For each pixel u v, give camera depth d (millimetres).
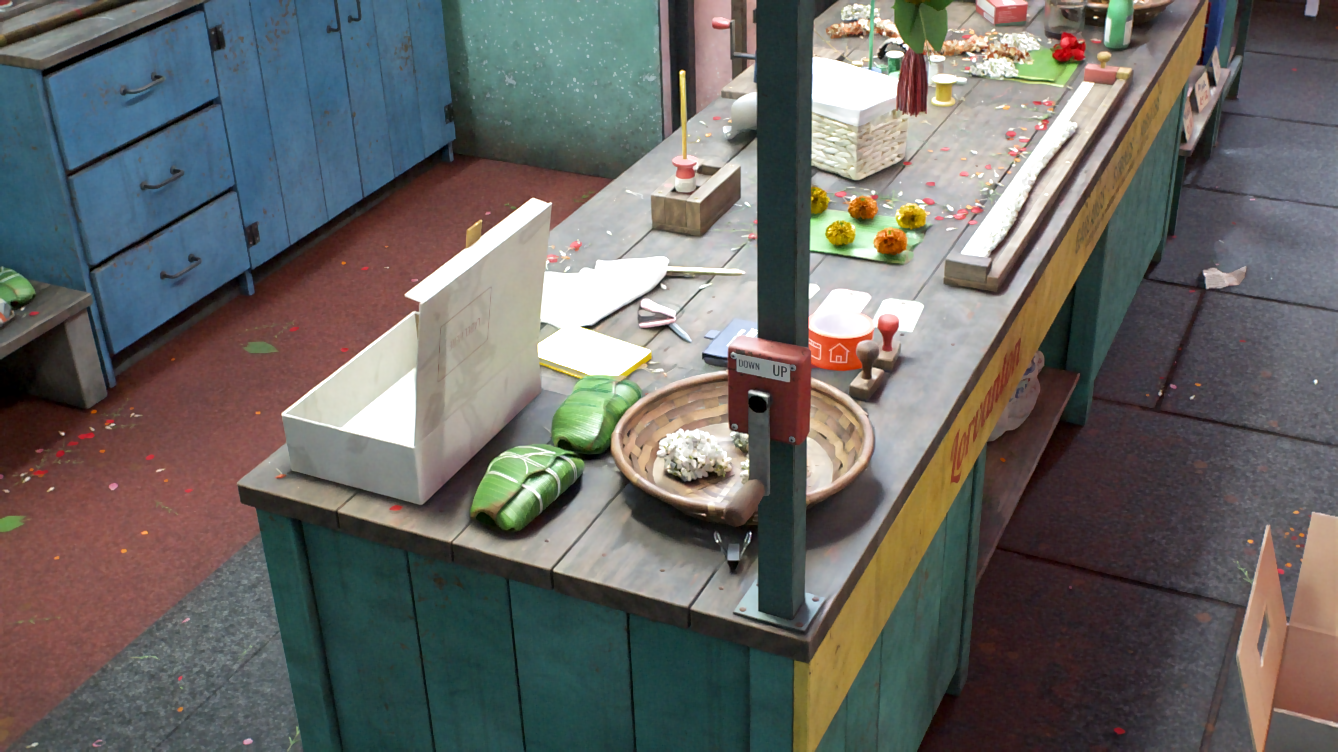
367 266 4178
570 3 4421
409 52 4446
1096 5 3391
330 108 4169
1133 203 3427
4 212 3519
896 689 2225
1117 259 3369
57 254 3508
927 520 2094
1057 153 2806
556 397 2148
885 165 2796
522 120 4683
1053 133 2888
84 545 3117
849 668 1869
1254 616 2101
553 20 4472
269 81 3924
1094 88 3086
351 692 2126
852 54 3347
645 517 1895
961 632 2586
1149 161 3530
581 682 1913
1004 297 2362
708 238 2574
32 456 3410
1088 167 2780
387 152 4444
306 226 4173
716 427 2054
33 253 3542
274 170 4008
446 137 4705
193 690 2729
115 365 3694
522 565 1829
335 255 4243
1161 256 4038
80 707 2700
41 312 3411
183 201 3725
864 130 2708
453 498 1944
